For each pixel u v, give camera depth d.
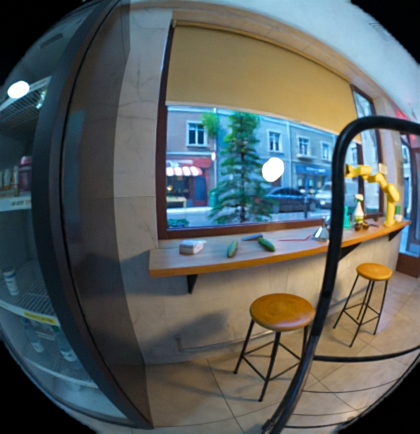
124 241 0.900
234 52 1.107
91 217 0.513
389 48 0.668
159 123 1.060
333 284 0.327
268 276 1.169
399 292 1.414
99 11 0.196
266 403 0.666
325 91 1.385
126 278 0.918
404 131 0.218
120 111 0.818
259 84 1.187
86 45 0.248
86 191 0.472
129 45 0.691
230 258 0.819
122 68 0.700
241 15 0.905
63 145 0.308
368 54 1.073
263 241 0.964
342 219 0.312
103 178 0.655
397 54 0.648
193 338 1.067
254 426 0.492
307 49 1.192
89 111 0.423
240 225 1.285
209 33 1.033
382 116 0.237
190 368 0.997
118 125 0.826
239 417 0.578
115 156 0.843
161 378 0.875
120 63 0.635
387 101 1.589
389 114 1.592
